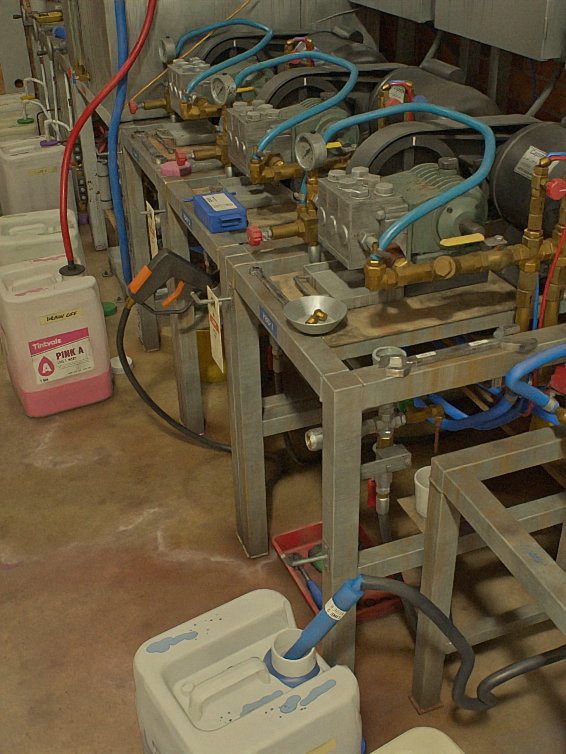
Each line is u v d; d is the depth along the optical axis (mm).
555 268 1346
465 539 1488
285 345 1396
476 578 1896
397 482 2190
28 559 1979
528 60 2339
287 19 2479
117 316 3004
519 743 1540
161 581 1912
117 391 2588
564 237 1307
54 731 1584
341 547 1383
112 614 1831
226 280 1661
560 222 1313
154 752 1285
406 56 2586
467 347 1297
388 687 1654
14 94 4268
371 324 1390
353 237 1381
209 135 2264
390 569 1456
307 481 2202
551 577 1118
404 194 1427
